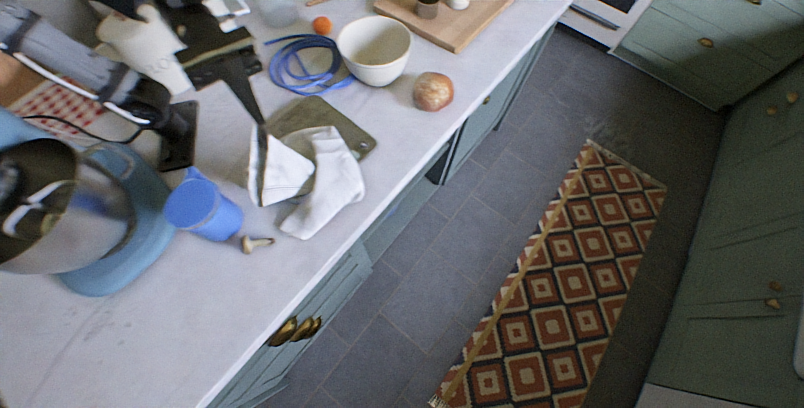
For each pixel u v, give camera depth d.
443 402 1.166
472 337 1.274
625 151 1.730
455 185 1.594
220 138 0.607
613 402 1.176
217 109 0.639
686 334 1.112
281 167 0.451
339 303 1.137
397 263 1.406
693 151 1.752
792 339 0.750
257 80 0.679
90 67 0.411
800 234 0.915
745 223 1.173
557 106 1.862
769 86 1.561
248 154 0.592
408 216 1.363
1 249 0.365
